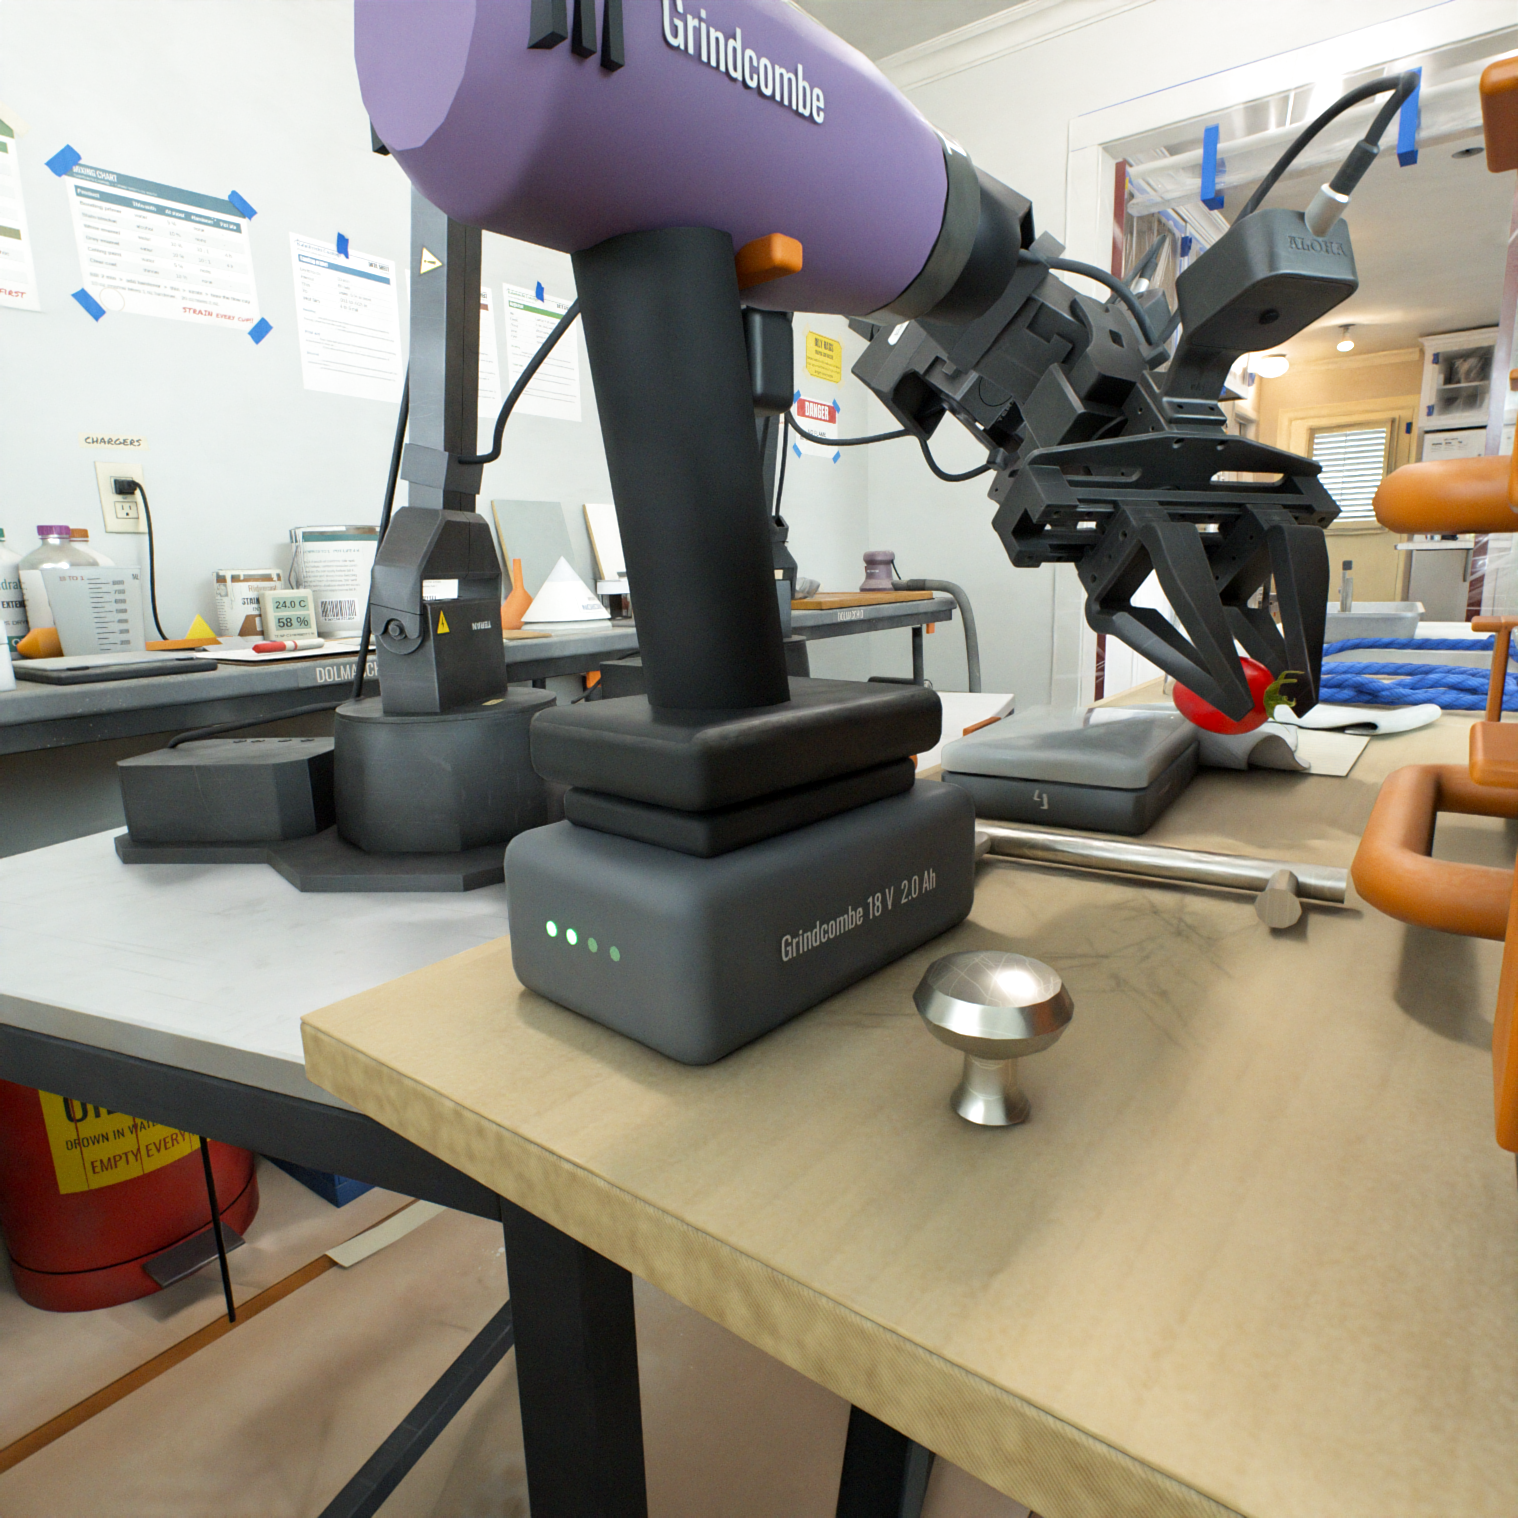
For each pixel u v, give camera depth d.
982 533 3.229
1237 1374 0.127
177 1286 1.241
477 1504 0.938
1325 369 8.282
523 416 2.228
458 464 0.518
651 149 0.180
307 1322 1.174
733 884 0.204
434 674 0.507
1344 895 0.280
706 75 0.180
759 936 0.209
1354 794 0.422
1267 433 8.643
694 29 0.176
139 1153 1.196
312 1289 1.229
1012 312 0.443
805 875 0.220
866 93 0.216
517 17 0.157
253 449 1.756
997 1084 0.183
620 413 0.210
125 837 0.555
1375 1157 0.171
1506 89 0.120
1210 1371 0.127
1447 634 0.993
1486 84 0.121
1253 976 0.245
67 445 1.529
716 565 0.217
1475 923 0.206
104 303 1.550
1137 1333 0.134
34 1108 1.142
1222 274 0.343
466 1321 1.168
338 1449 1.002
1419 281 5.869
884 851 0.242
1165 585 0.360
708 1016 0.201
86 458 1.551
